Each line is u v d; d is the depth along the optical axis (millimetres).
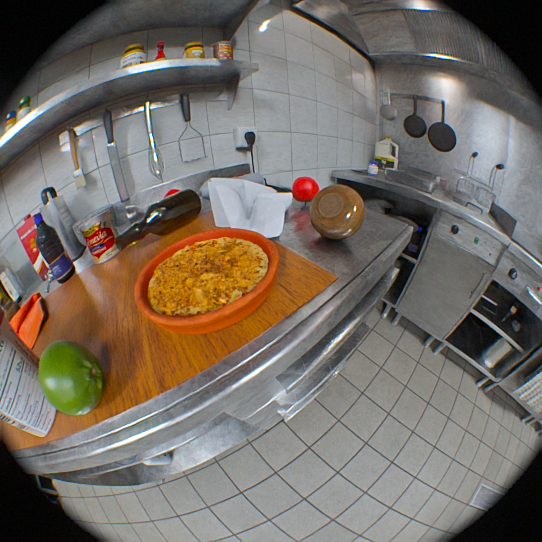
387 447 500
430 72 378
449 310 685
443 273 669
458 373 671
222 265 176
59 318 142
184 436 302
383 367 871
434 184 611
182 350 129
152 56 188
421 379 743
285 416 445
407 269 1317
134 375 105
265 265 184
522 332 316
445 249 621
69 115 131
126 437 65
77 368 61
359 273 199
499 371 397
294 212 356
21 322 95
